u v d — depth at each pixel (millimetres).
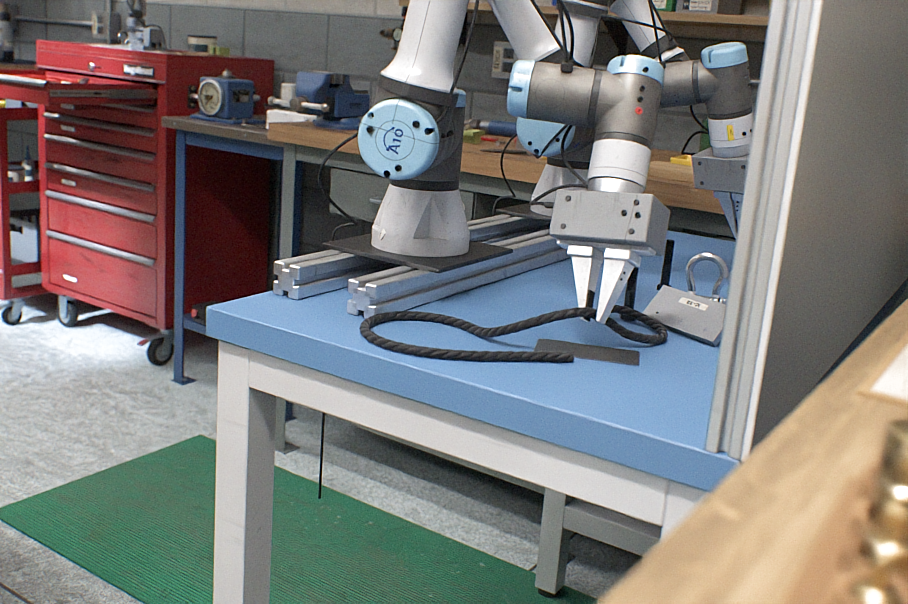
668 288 1144
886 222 1183
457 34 1047
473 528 2278
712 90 1326
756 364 735
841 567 296
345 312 1075
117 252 3172
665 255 1292
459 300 1167
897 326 680
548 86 1009
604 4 1395
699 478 774
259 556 1126
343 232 3271
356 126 2383
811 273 826
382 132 1039
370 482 2472
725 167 1362
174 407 2854
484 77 2863
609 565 2162
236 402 1066
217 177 3172
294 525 2211
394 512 2324
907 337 641
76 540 2071
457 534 2244
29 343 3305
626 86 1000
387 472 2538
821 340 937
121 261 3187
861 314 1148
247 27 3379
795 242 745
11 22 4109
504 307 1152
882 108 986
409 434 941
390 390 932
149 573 1970
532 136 1431
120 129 3063
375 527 2233
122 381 3026
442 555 2134
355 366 951
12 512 2165
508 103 1028
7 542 2052
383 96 1050
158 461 2479
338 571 2035
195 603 1880
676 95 1348
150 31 3057
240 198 3277
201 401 2917
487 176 2109
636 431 798
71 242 3333
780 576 327
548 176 1570
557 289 1263
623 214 967
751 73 2420
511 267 1308
